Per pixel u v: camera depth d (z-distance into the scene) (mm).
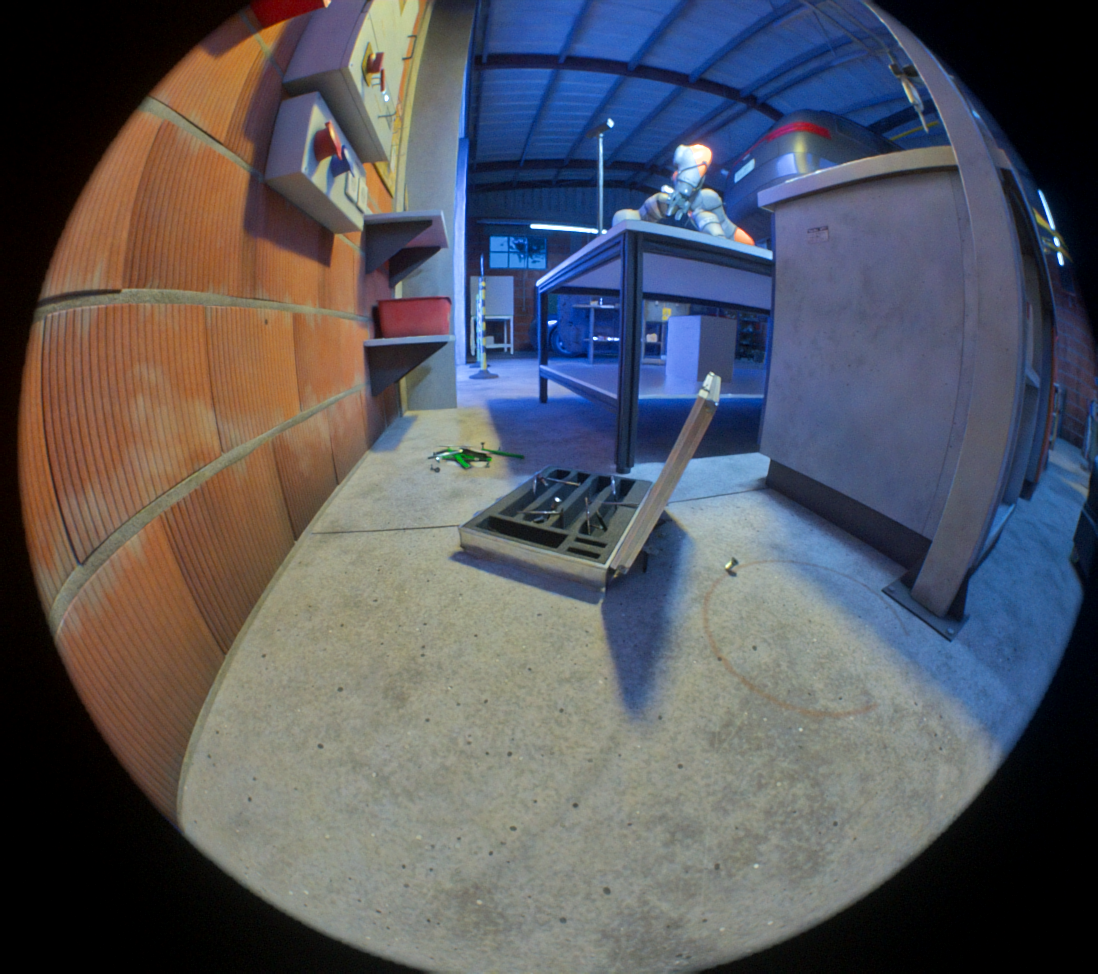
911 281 489
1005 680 188
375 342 1230
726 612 526
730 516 844
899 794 155
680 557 686
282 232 553
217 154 271
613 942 96
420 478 1064
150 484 256
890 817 132
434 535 756
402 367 1335
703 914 113
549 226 8000
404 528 778
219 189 312
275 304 577
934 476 495
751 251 998
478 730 338
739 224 3612
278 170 428
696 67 3568
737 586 587
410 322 1355
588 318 5372
